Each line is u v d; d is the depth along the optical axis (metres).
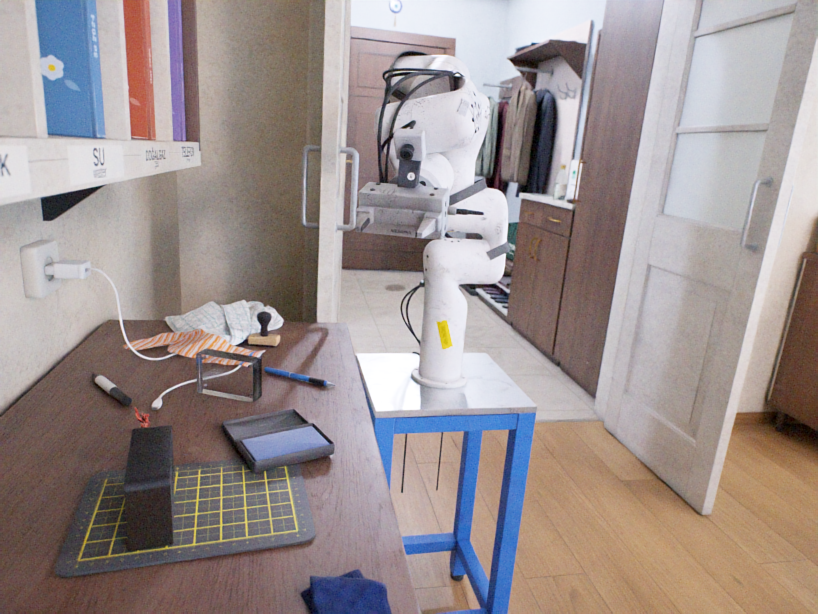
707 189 1.999
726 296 1.897
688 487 2.050
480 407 1.136
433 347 1.208
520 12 4.847
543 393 2.951
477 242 1.185
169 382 0.939
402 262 5.672
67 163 0.460
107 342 1.095
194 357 1.049
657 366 2.236
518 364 3.346
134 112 0.779
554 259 3.305
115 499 0.624
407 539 1.547
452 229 1.173
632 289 2.399
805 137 2.398
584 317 2.947
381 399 1.138
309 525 0.606
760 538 1.893
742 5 1.854
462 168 1.136
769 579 1.702
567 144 3.884
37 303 0.940
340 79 1.394
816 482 2.275
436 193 0.688
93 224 1.188
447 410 1.120
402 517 1.862
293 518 0.615
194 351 1.061
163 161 0.780
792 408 2.587
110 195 1.291
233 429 0.793
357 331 3.728
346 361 1.090
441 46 5.158
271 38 1.914
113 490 0.640
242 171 2.014
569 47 3.629
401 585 0.537
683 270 2.091
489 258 1.171
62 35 0.552
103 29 0.591
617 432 2.495
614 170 2.690
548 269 3.382
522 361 3.401
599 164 2.826
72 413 0.813
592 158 2.895
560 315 3.217
